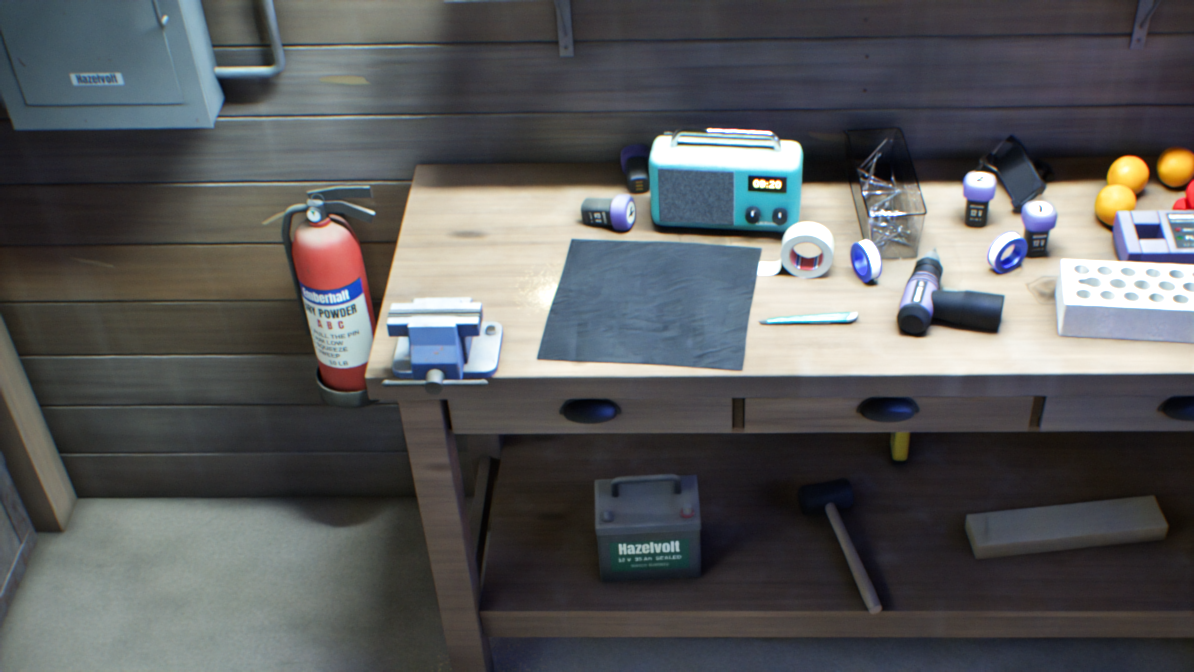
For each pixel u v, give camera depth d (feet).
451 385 7.969
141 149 9.676
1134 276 8.338
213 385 11.041
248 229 10.080
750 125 9.452
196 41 8.884
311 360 10.856
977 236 8.994
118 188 9.881
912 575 9.999
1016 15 8.907
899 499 10.480
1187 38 8.982
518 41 9.105
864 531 10.283
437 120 9.480
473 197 9.414
